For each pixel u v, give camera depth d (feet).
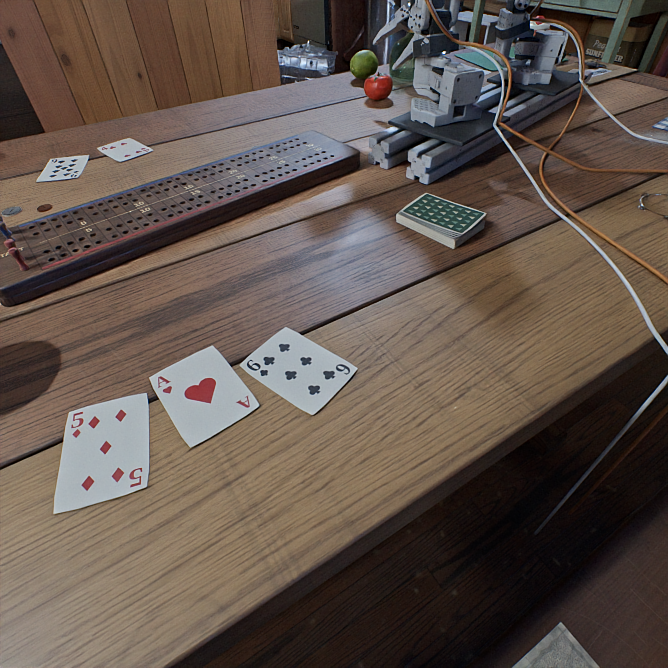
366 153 2.262
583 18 8.125
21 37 5.573
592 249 1.591
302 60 10.654
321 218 1.802
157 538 0.893
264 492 0.958
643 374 4.285
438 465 0.994
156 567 0.853
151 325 1.358
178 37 6.469
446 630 2.814
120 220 1.675
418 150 1.951
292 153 2.094
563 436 3.657
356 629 2.830
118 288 1.497
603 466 3.600
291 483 0.971
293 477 0.981
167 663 0.744
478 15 8.417
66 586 0.833
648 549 1.785
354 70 3.145
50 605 0.811
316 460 1.010
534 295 1.414
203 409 1.120
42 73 5.893
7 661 0.751
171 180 1.915
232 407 1.121
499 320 1.333
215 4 6.468
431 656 2.719
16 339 1.328
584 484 3.493
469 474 1.057
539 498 3.421
